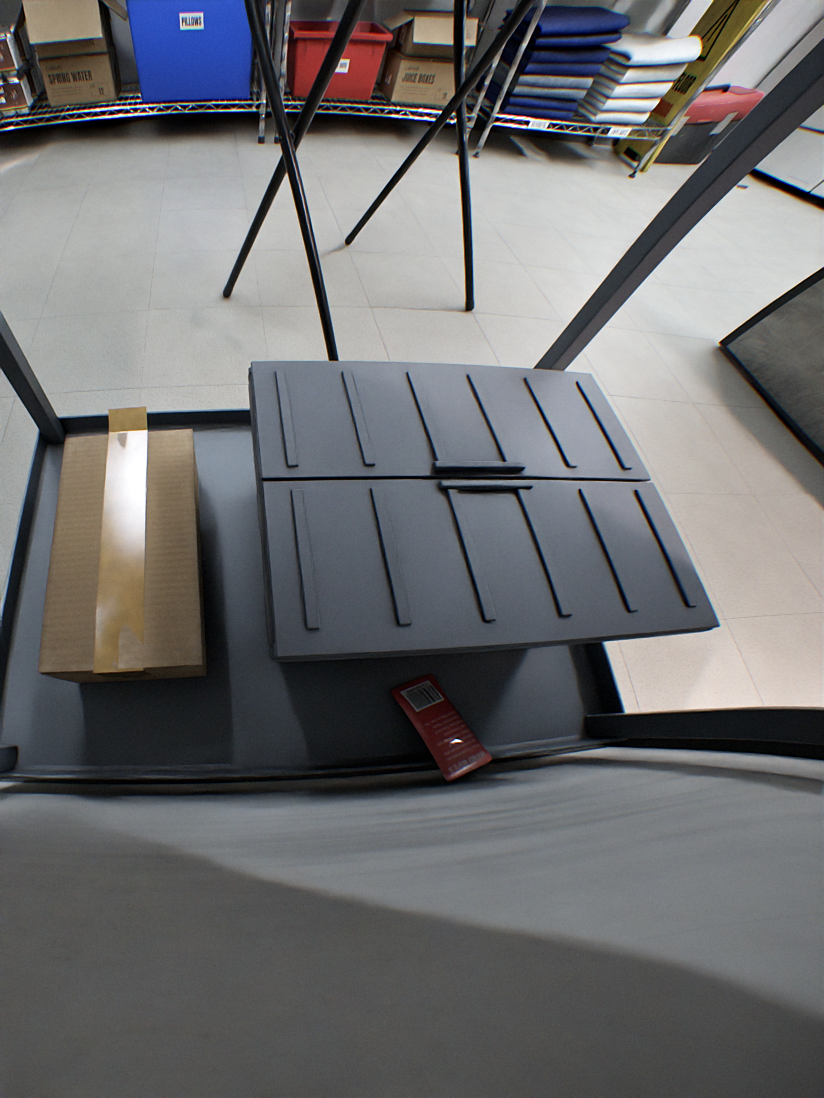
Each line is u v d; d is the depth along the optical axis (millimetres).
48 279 1026
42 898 156
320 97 478
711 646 592
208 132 1505
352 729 413
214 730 415
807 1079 64
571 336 402
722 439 788
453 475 312
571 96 1231
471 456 319
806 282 761
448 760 363
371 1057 71
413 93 1301
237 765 400
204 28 1115
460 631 260
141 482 422
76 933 129
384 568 279
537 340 911
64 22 1097
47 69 1228
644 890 120
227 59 1197
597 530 288
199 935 129
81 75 1253
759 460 763
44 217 1190
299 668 440
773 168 1395
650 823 180
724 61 1160
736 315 1004
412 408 341
